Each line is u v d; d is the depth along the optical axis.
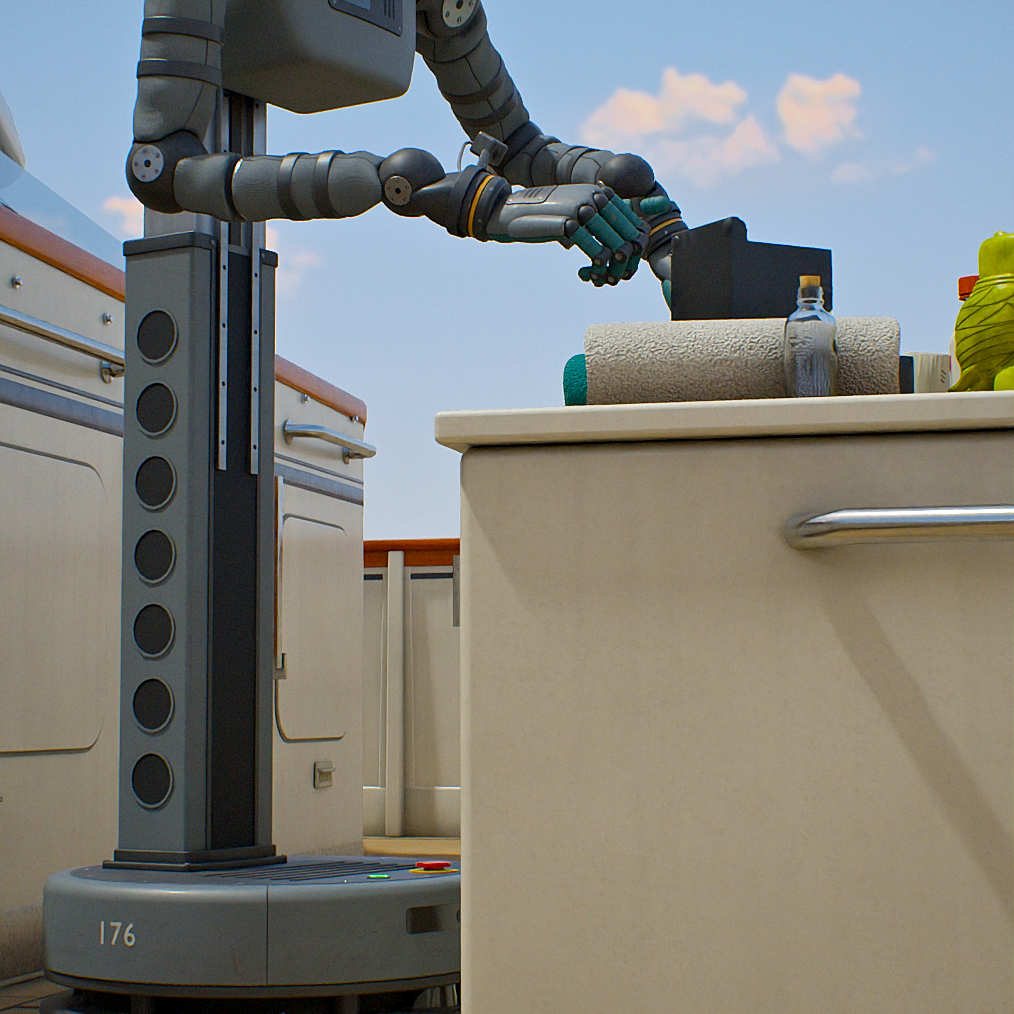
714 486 1.614
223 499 2.294
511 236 1.996
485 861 1.627
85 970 2.076
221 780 2.266
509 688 1.635
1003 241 1.737
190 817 2.225
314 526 4.402
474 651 1.644
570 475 1.639
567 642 1.628
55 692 3.248
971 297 1.753
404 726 6.673
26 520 3.172
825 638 1.585
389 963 2.053
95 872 2.206
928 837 1.556
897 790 1.564
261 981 2.014
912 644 1.571
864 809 1.568
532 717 1.629
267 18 2.197
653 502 1.623
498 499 1.650
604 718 1.617
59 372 3.305
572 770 1.618
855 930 1.561
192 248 2.280
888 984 1.553
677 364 1.741
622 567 1.624
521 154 2.608
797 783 1.580
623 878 1.602
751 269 2.105
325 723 4.434
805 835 1.575
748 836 1.585
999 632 1.558
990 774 1.550
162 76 2.116
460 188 2.006
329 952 2.028
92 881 2.103
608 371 1.748
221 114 2.320
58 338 3.146
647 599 1.617
